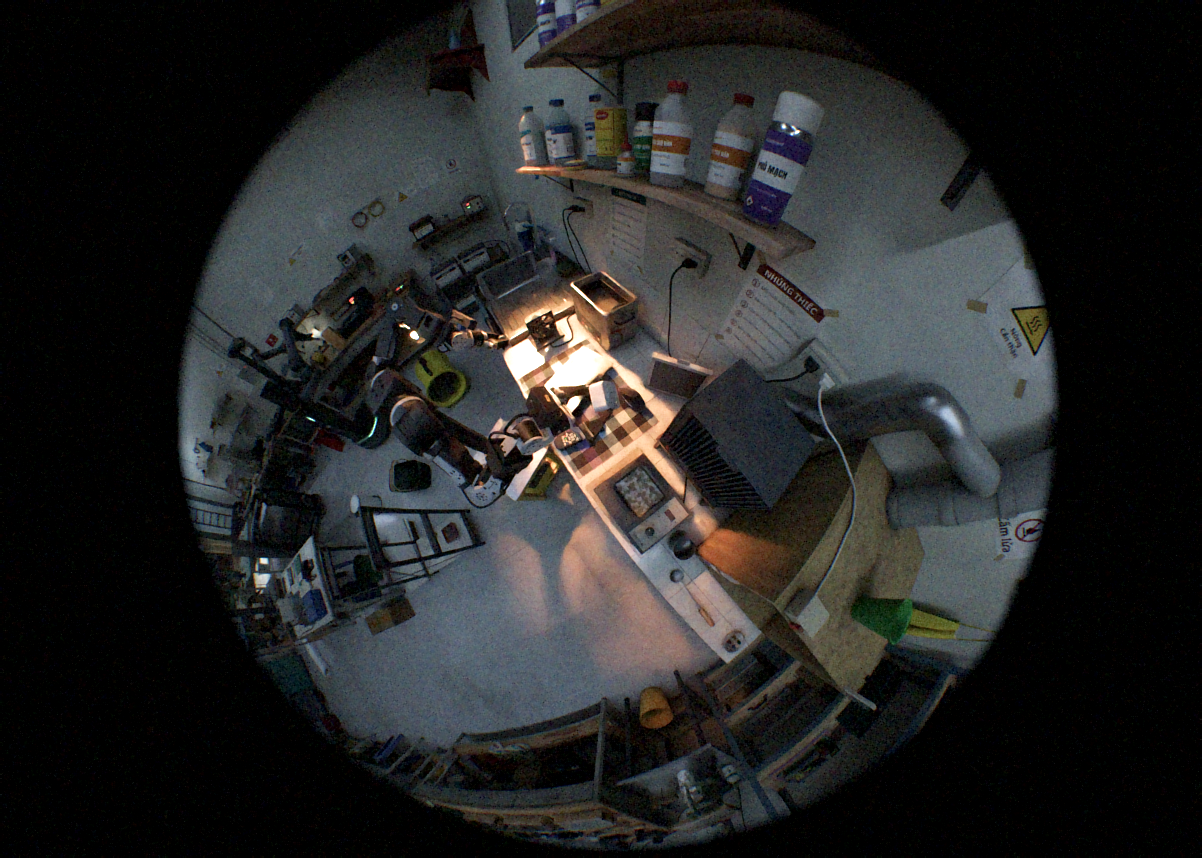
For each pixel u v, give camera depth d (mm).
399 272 1420
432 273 1487
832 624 173
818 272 269
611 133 278
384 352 402
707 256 446
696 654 924
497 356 1881
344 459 1399
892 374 224
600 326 774
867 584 189
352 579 890
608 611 1091
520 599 1099
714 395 395
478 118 619
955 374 104
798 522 335
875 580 188
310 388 688
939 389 120
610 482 606
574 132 410
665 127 178
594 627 1039
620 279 861
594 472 706
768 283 378
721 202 257
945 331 103
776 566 280
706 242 439
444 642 854
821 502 320
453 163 954
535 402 366
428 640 829
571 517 1353
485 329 2036
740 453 346
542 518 1343
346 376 1421
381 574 929
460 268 1806
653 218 508
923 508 156
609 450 735
